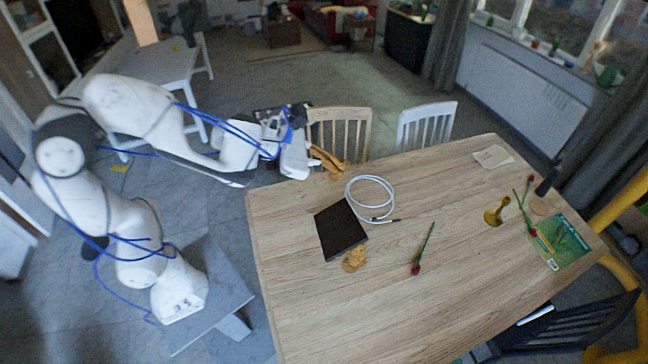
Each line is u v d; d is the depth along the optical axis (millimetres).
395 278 820
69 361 1149
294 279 834
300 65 3763
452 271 819
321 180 1132
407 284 803
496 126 2641
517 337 867
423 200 1037
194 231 1842
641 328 821
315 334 710
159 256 575
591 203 1727
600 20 1411
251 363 1232
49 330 1260
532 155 2298
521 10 2066
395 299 771
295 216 1009
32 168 1787
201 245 963
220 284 856
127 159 2398
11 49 1432
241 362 1234
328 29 4146
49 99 1833
